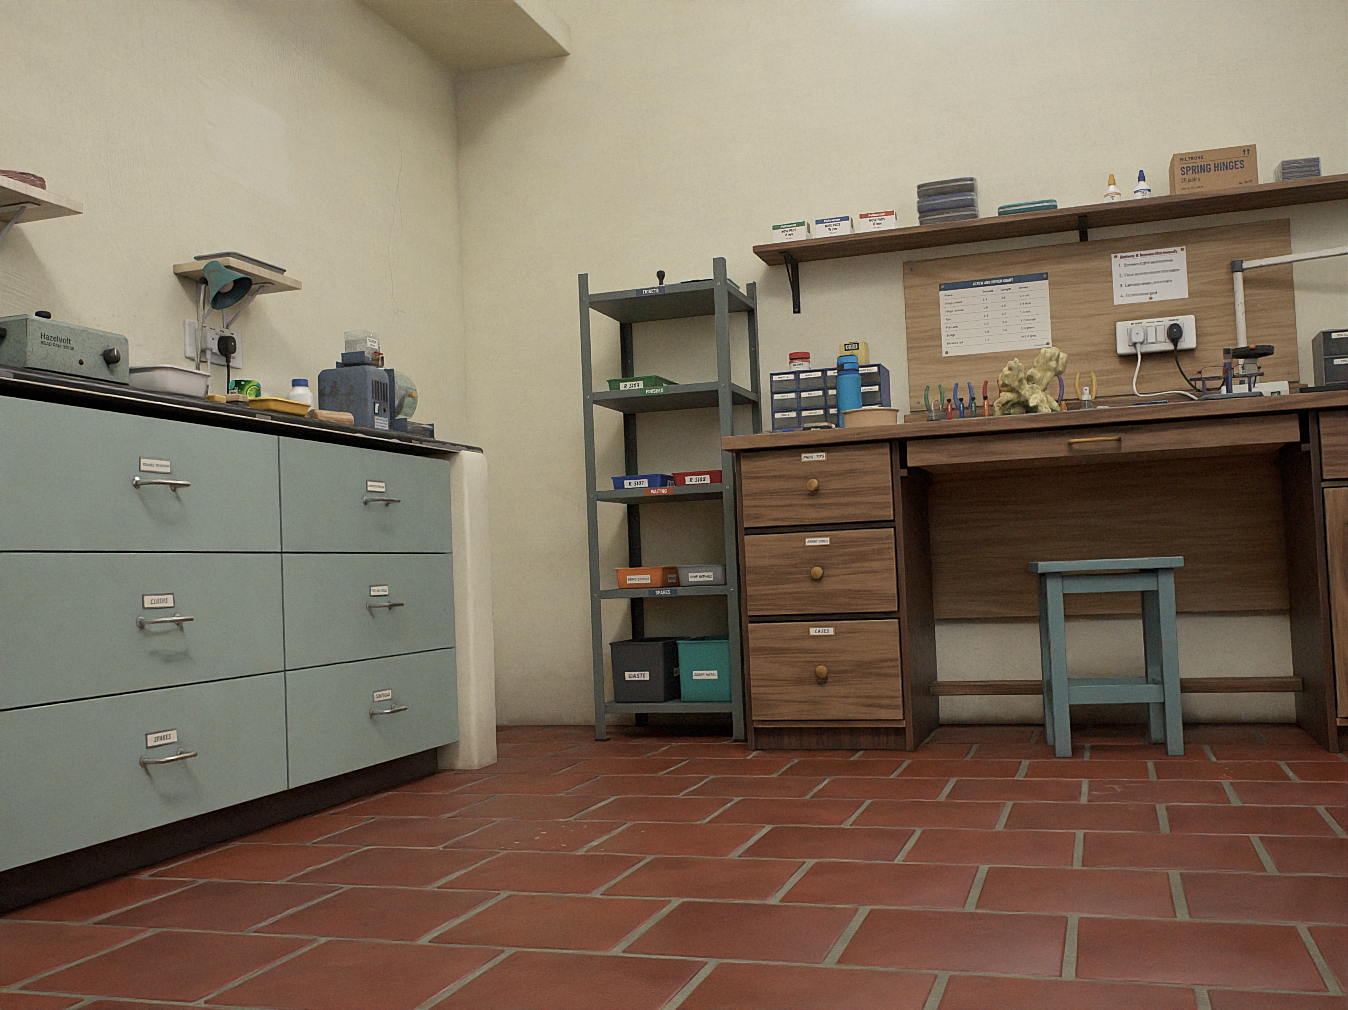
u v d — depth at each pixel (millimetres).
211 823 2373
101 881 2105
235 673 2368
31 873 1975
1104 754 3011
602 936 1661
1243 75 3498
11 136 2473
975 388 3683
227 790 2329
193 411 2303
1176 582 3486
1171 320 3478
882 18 3811
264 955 1638
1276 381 3438
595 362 4064
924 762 3002
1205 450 3141
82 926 1820
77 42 2649
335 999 1451
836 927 1657
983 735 3423
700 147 3976
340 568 2711
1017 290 3653
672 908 1793
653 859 2097
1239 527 3441
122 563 2110
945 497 3684
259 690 2432
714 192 3958
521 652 4115
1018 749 3145
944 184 3576
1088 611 3555
